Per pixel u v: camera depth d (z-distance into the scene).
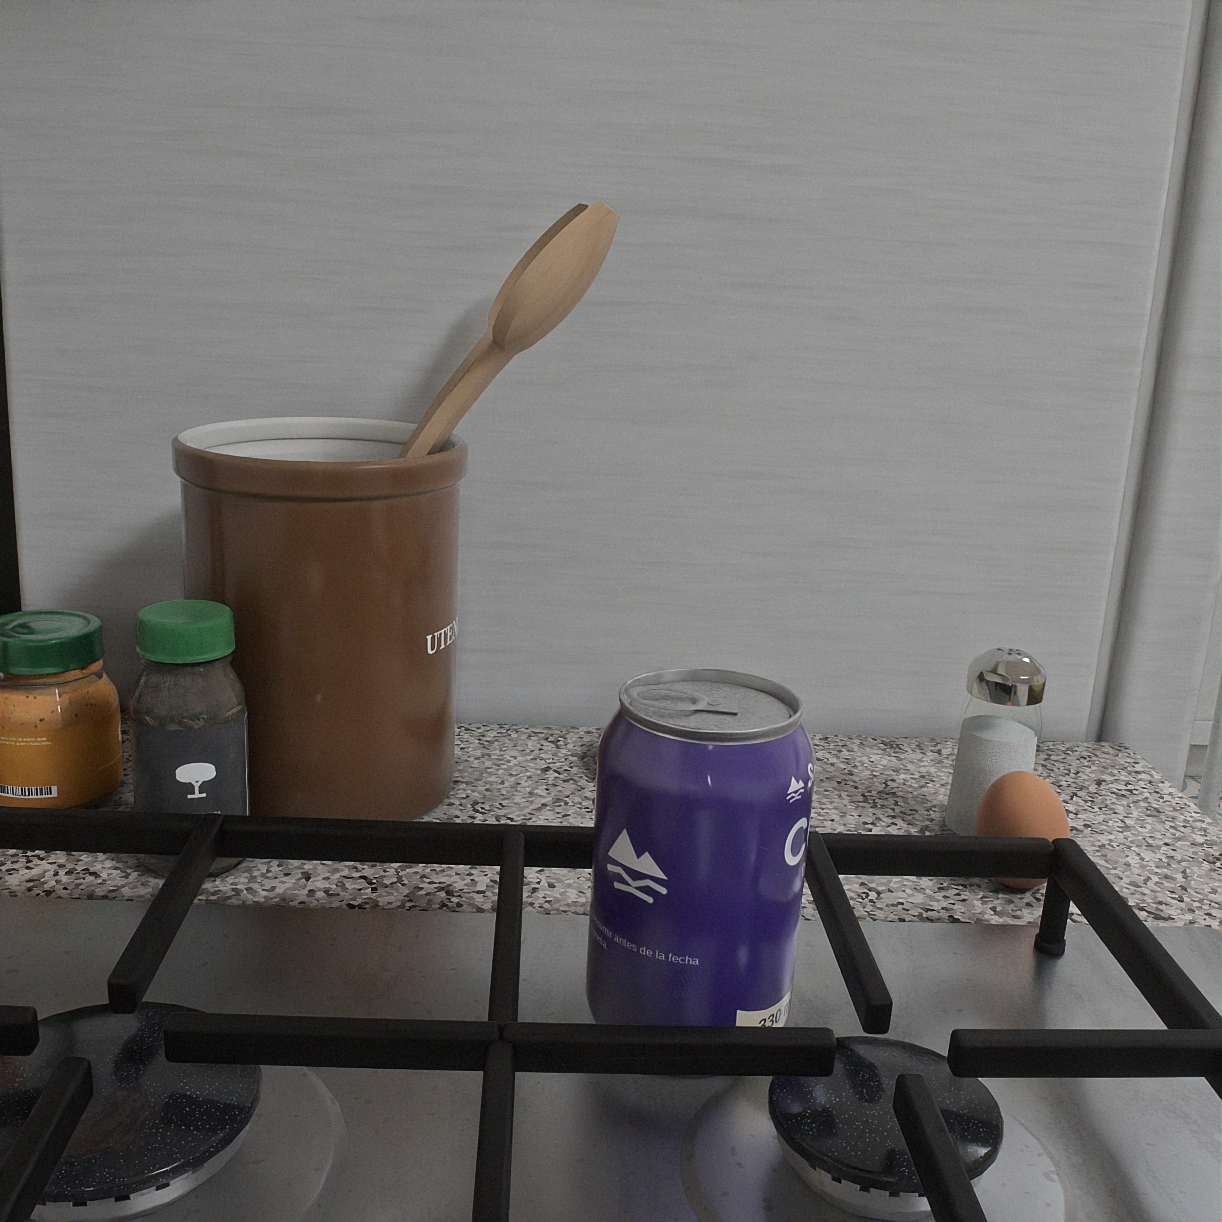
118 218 0.632
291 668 0.537
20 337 0.645
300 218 0.636
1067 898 0.481
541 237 0.610
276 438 0.618
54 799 0.560
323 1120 0.371
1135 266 0.659
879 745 0.699
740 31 0.621
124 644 0.690
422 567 0.551
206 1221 0.329
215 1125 0.334
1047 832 0.525
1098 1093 0.406
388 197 0.635
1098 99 0.636
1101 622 0.711
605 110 0.628
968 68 0.629
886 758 0.681
